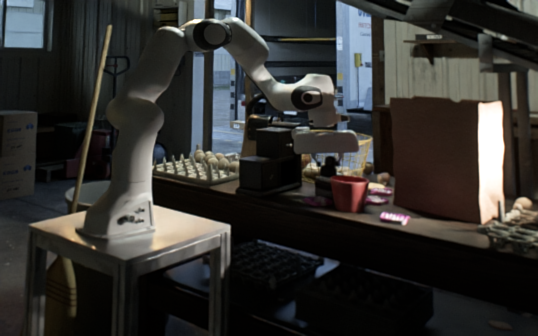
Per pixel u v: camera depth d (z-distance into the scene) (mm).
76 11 6712
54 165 5195
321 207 1695
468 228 1511
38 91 6446
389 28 4213
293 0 10553
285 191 1887
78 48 6620
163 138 5614
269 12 9961
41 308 1562
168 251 1437
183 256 1476
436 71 3988
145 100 1575
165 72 1635
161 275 2106
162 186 2049
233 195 1842
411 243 1468
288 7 10416
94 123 5680
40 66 6485
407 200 1704
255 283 1962
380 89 4402
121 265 1339
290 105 1806
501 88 2007
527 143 2149
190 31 1688
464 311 1820
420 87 4049
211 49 1662
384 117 3691
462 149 1594
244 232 1803
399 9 2150
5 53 6172
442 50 3957
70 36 6715
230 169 2082
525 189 2139
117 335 1332
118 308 1339
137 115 1521
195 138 5383
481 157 1581
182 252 1474
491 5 1885
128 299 1331
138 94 1662
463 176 1591
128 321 1336
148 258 1391
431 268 1431
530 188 2129
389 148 3651
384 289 1716
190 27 1699
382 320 1551
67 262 2235
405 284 1731
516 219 1497
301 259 2122
